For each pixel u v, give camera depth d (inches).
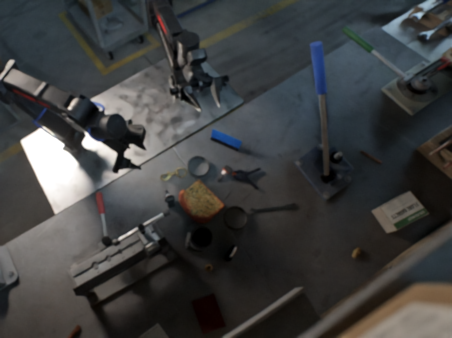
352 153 35.82
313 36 85.41
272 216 35.00
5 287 37.51
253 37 88.97
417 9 42.99
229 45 89.24
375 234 31.62
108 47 87.99
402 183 33.10
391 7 84.63
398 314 6.45
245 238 34.68
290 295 17.10
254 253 33.81
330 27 85.67
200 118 42.53
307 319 16.67
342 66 40.92
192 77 32.07
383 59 37.46
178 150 40.57
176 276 34.53
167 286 34.28
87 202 40.05
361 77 39.66
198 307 32.42
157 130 43.00
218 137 38.65
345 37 83.28
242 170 37.21
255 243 34.22
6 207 81.52
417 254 8.15
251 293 32.19
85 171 42.56
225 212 35.49
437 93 34.70
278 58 84.44
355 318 7.62
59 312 35.21
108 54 92.27
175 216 37.28
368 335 6.40
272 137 38.81
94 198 40.10
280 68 83.00
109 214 38.90
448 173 32.11
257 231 34.70
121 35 90.78
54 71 97.26
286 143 38.12
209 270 33.61
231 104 42.51
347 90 39.30
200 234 35.59
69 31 103.59
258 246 34.02
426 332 5.36
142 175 40.13
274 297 31.50
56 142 45.24
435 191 31.98
